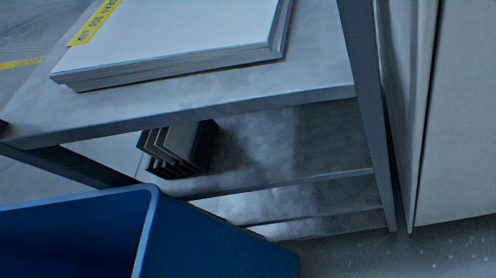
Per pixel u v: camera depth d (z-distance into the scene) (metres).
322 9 0.253
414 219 0.563
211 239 0.328
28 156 0.176
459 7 0.134
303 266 0.662
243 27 0.199
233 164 0.337
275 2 0.220
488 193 0.480
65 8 1.137
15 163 0.705
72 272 0.347
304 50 0.220
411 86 0.221
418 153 0.292
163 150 0.274
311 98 0.208
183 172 0.313
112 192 0.239
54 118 0.169
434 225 0.743
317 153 0.355
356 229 0.634
